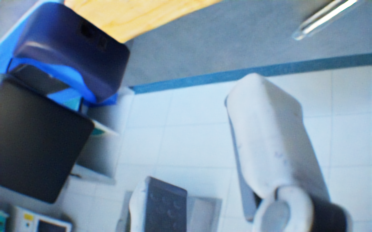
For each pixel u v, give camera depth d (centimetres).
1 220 194.7
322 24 36.1
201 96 234.8
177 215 10.1
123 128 265.6
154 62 58.2
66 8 41.0
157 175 227.6
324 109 177.4
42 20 39.2
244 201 6.0
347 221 5.1
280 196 5.1
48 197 48.7
